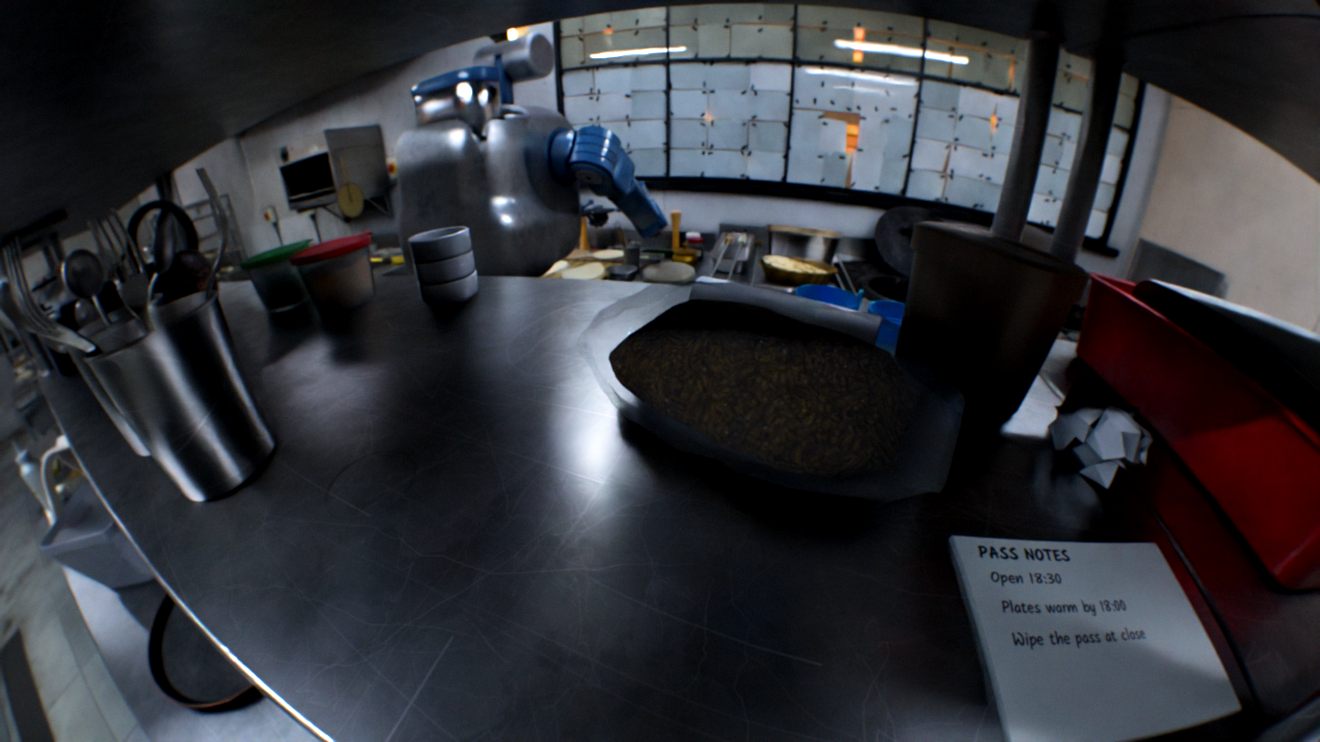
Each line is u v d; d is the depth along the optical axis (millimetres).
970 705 113
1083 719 93
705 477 224
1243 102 132
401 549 179
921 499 202
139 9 93
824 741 112
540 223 892
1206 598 116
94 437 236
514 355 347
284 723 336
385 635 142
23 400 921
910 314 296
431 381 314
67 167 230
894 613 150
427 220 830
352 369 335
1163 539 152
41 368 378
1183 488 180
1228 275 828
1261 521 118
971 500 198
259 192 2640
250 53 231
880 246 1664
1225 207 796
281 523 185
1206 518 155
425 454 239
